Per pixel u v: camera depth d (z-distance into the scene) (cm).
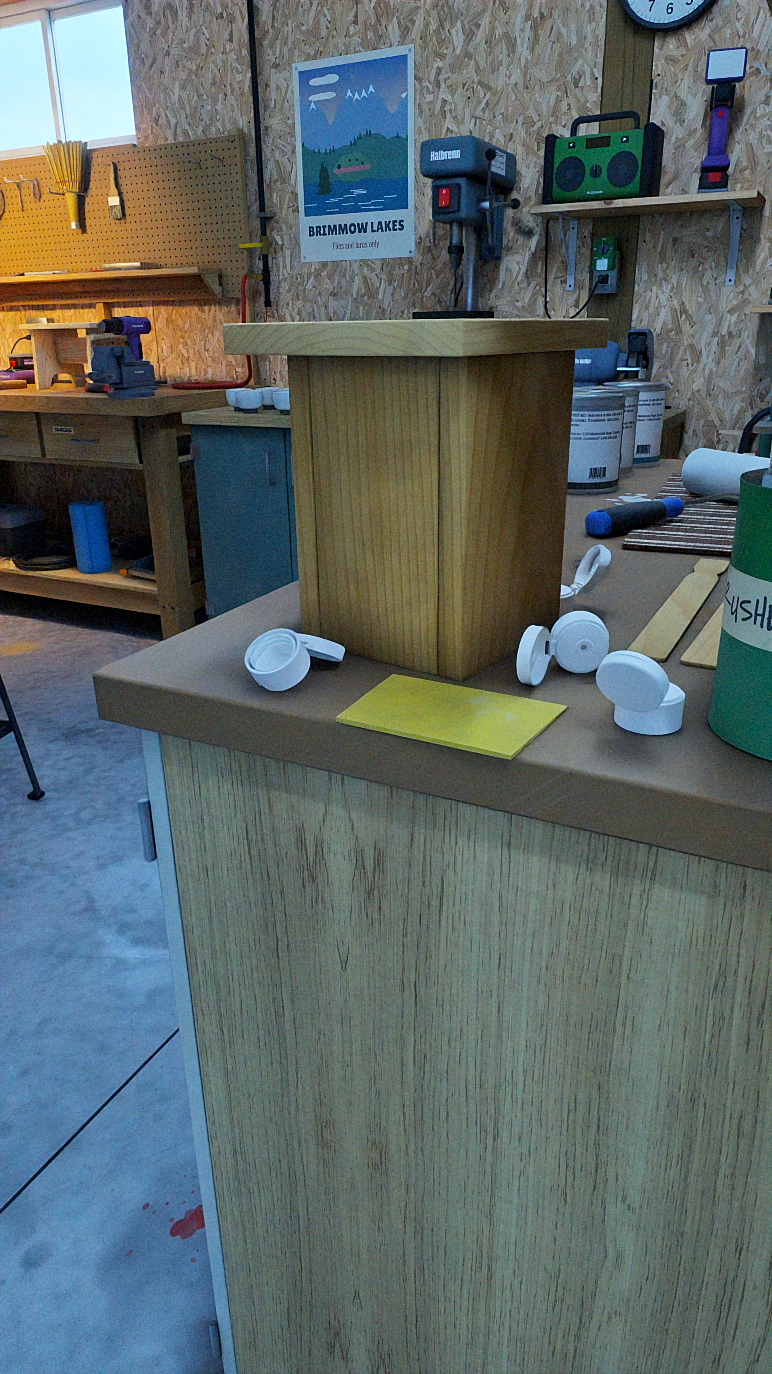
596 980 51.5
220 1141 74.6
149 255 340.8
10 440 326.3
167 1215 118.3
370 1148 66.0
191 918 66.2
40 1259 112.9
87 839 206.4
